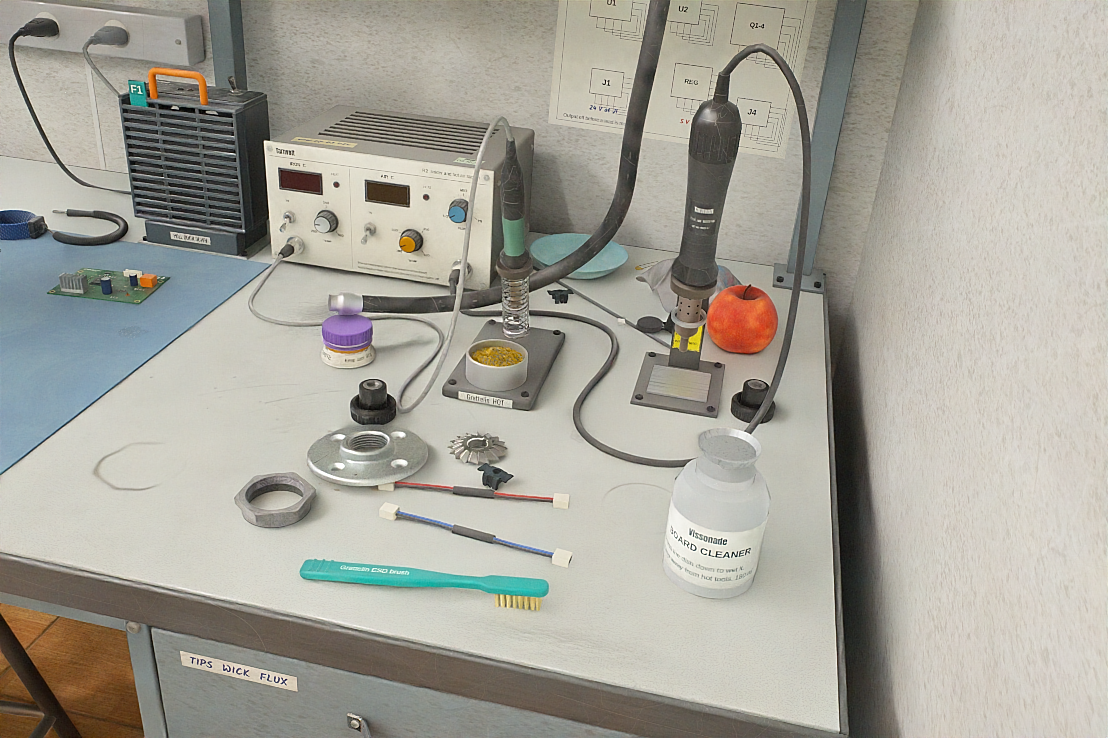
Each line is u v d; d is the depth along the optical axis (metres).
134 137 1.110
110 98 1.377
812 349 1.038
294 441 0.822
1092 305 0.422
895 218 1.014
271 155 1.078
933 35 0.964
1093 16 0.484
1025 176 0.558
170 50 1.280
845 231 1.235
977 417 0.575
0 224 1.134
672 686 0.611
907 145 1.014
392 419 0.858
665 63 1.191
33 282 1.051
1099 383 0.400
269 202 1.104
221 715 0.737
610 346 1.013
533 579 0.658
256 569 0.680
